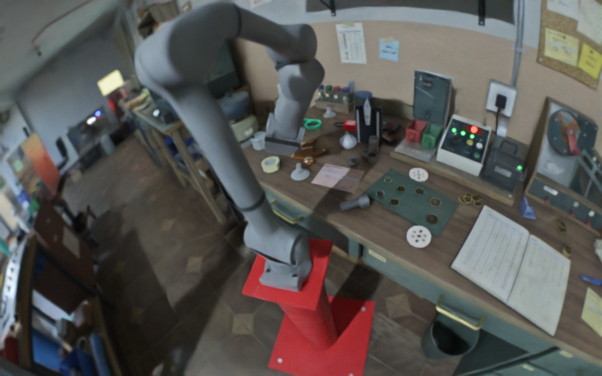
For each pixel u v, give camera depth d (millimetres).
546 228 376
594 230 302
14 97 1793
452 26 500
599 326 159
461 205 488
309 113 953
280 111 459
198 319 1146
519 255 351
